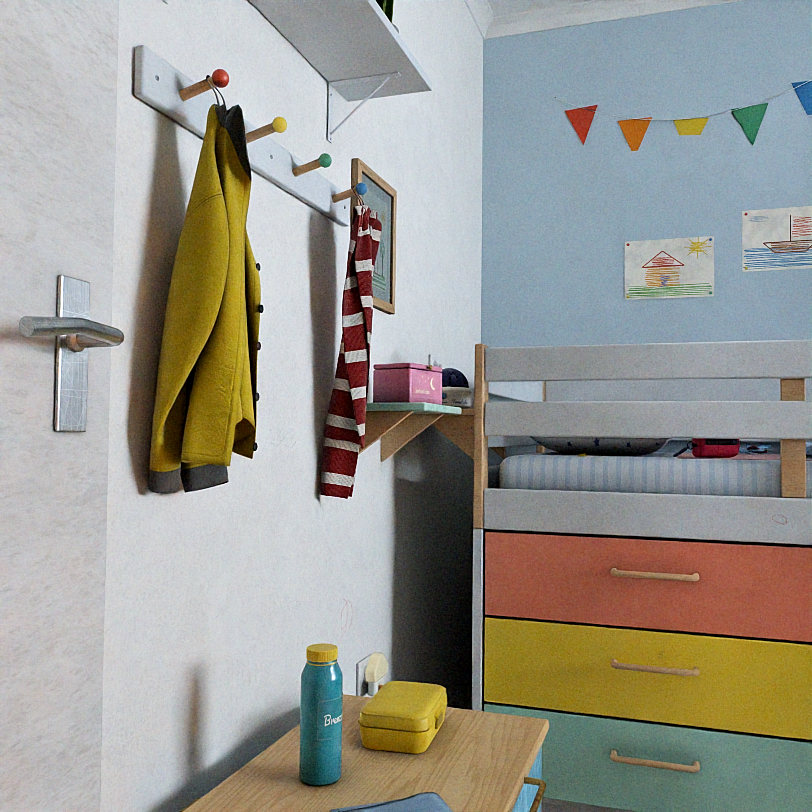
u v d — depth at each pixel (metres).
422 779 1.179
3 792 0.696
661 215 2.823
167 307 1.106
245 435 1.174
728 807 1.770
